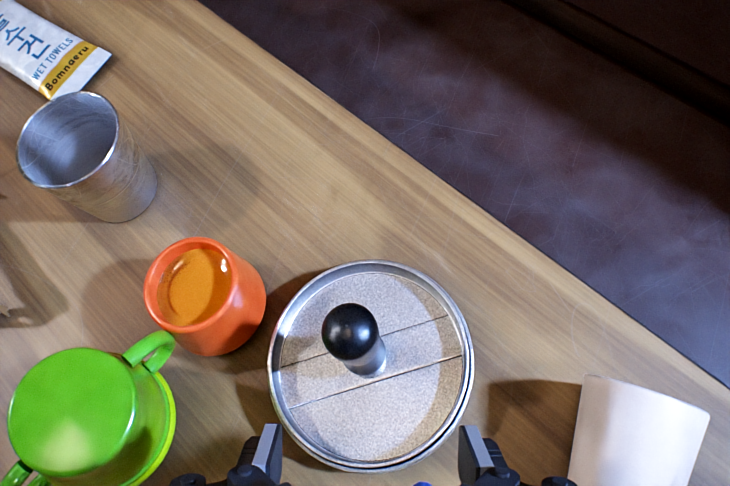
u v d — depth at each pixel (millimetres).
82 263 454
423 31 825
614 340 377
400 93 792
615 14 672
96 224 465
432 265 413
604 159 715
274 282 425
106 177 402
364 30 841
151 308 364
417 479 363
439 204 429
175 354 416
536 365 378
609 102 742
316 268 424
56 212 475
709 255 654
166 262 382
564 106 749
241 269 374
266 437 245
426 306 390
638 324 378
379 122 780
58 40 530
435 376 372
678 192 686
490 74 783
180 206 460
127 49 529
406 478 364
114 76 519
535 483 353
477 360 384
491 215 423
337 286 404
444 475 362
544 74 771
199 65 510
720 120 715
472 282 404
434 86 789
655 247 666
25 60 525
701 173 691
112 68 523
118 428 306
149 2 547
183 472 385
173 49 521
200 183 465
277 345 387
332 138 463
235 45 513
